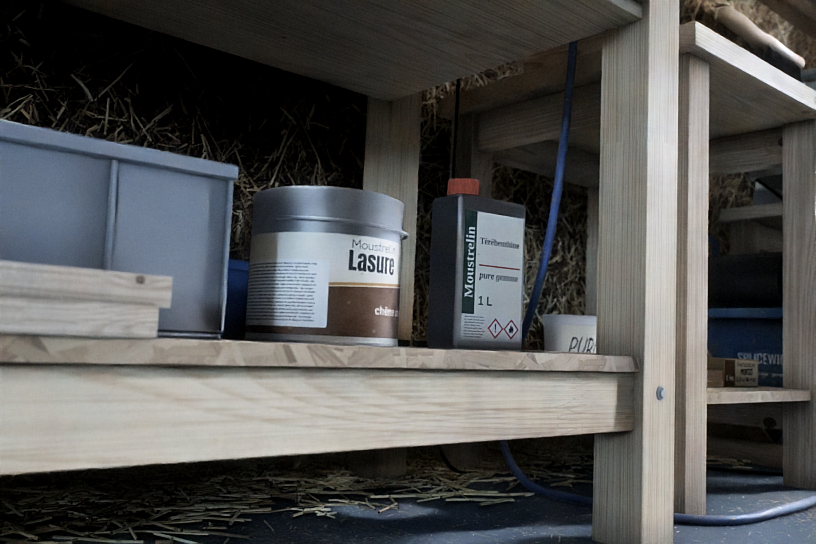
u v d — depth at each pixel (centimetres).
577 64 129.4
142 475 116.4
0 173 55.3
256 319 77.1
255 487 116.9
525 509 112.2
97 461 51.6
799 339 143.6
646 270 93.4
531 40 105.2
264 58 116.4
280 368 61.1
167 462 54.8
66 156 58.2
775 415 147.0
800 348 143.3
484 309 90.2
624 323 94.8
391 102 134.1
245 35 107.8
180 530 89.7
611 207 97.8
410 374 69.8
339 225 75.5
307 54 114.0
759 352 181.2
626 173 96.6
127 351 52.5
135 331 52.7
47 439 49.6
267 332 75.7
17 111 108.2
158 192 62.5
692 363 112.9
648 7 96.5
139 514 98.8
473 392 75.0
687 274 113.1
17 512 93.6
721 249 243.6
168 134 122.1
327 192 75.6
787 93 133.2
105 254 59.4
